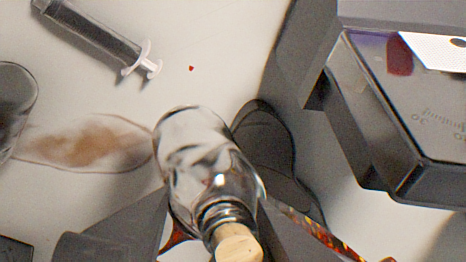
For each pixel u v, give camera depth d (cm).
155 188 37.4
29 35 30.3
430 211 34.3
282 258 14.8
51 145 36.1
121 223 16.2
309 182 34.4
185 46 29.0
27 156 37.4
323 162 33.0
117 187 38.0
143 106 32.4
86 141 35.3
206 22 27.8
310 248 14.6
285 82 29.5
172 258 42.8
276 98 30.3
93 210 40.3
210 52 29.0
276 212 17.1
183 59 29.6
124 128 33.9
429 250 36.9
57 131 35.2
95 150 35.7
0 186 40.2
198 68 29.8
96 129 34.4
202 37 28.4
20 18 29.6
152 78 28.9
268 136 31.4
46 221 42.3
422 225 35.3
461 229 34.9
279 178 33.6
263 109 29.4
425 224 35.2
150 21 28.3
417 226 35.5
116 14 28.4
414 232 35.9
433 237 35.9
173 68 30.1
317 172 33.7
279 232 15.6
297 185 33.4
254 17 27.1
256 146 32.3
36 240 44.4
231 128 31.8
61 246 13.8
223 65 29.4
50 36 30.1
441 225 35.0
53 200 40.3
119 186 37.9
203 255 41.8
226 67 29.5
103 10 28.4
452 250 36.5
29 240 44.6
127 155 35.6
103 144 35.2
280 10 26.6
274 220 16.5
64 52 30.7
